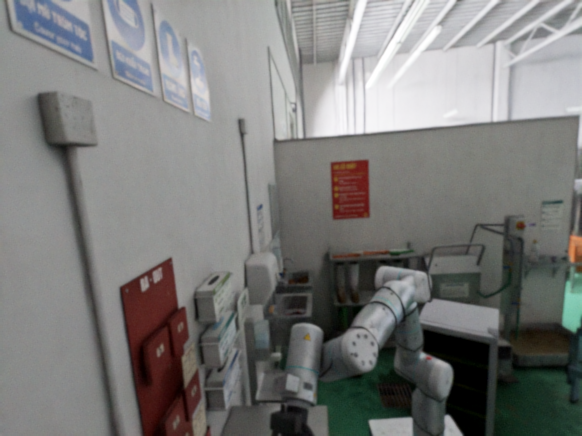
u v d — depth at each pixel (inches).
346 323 133.96
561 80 462.86
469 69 471.43
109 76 27.60
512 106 474.64
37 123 20.20
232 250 63.65
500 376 102.24
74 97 21.38
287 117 210.92
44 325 20.01
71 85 23.20
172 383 35.66
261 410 55.77
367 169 129.94
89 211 24.41
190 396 36.00
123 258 28.35
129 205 29.63
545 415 92.74
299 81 401.58
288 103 225.07
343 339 31.63
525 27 418.34
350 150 129.45
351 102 494.44
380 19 362.15
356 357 29.89
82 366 22.97
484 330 76.77
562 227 127.03
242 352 67.62
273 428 27.80
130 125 30.40
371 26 381.46
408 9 346.57
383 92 487.72
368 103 492.41
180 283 39.54
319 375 35.06
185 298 40.77
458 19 380.14
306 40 407.81
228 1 69.88
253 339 63.90
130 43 30.76
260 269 71.98
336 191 132.62
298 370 31.91
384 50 463.30
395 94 486.64
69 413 21.62
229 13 70.26
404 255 124.31
